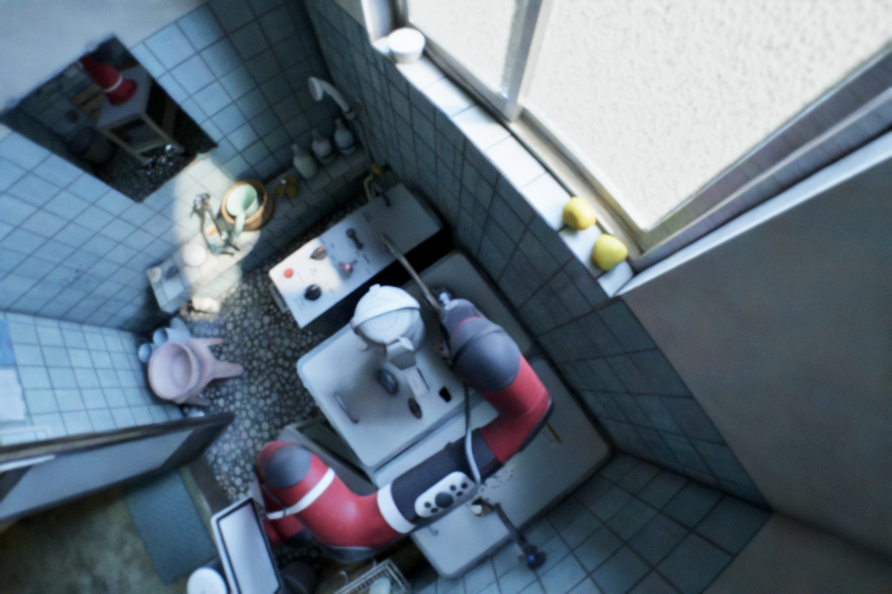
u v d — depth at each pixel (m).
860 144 0.200
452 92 0.662
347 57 0.899
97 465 0.897
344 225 1.109
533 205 0.602
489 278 1.127
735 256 0.294
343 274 1.070
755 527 0.443
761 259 0.269
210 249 1.395
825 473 0.316
